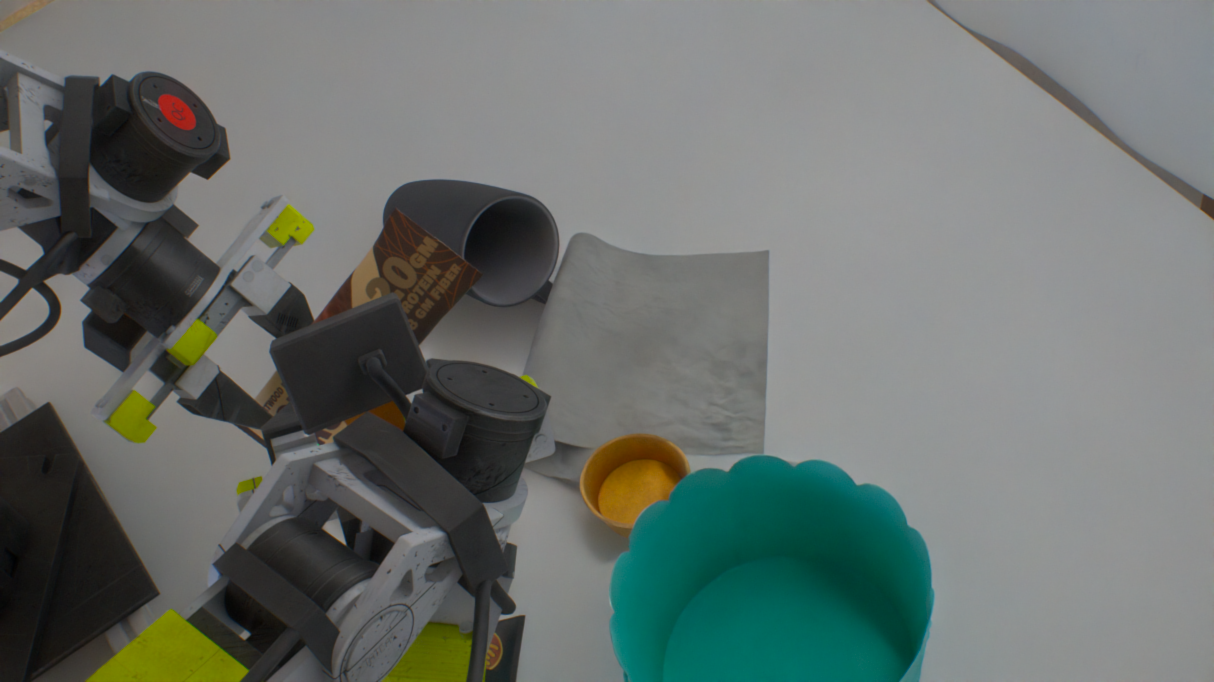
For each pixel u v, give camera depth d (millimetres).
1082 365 1117
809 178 1252
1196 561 1023
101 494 1165
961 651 1019
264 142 1383
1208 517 1038
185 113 852
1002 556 1049
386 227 889
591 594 1089
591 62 1364
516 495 737
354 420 771
